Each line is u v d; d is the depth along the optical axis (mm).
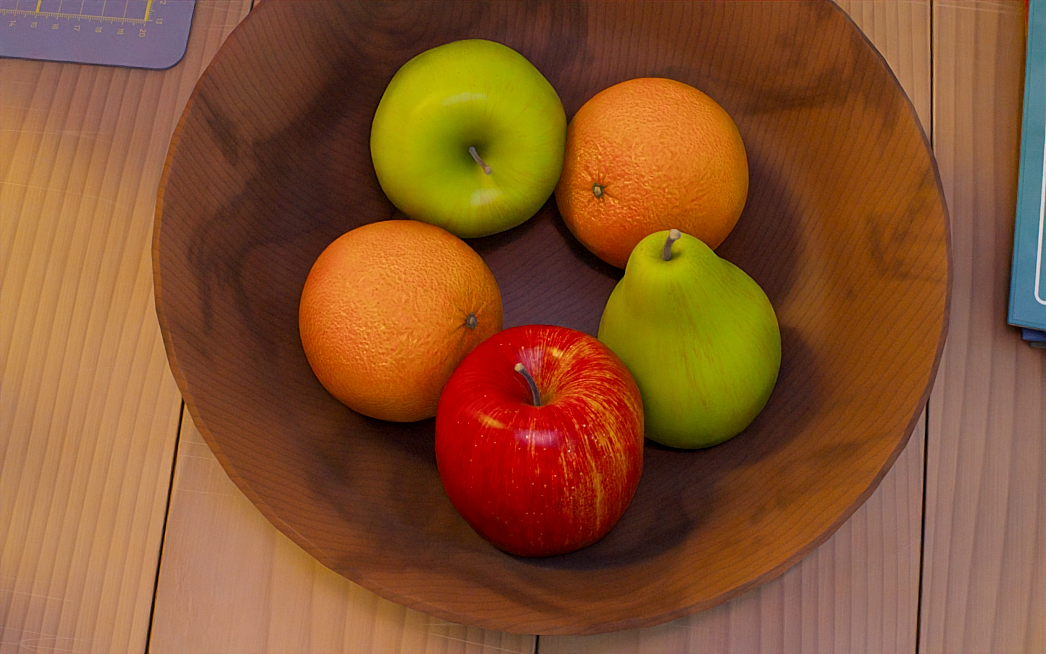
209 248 619
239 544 657
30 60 719
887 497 671
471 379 586
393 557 583
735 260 681
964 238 707
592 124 633
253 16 626
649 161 619
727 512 616
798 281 662
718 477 635
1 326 681
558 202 650
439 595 566
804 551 571
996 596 660
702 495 631
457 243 623
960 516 669
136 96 715
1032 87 705
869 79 633
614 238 633
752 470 630
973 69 732
